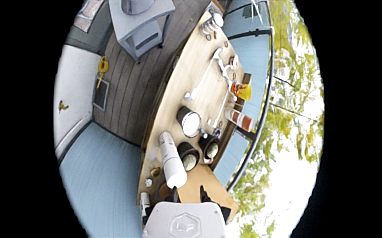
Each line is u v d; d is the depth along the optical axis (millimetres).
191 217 66
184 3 792
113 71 692
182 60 306
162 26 820
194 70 340
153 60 927
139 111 1020
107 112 769
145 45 664
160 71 1012
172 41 953
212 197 301
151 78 984
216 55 349
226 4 1027
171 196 122
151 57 902
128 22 231
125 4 143
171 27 876
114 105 813
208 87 396
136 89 927
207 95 406
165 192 439
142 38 556
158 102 883
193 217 66
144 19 271
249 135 423
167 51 971
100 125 687
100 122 722
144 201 342
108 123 807
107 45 518
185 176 208
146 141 927
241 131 482
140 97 981
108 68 635
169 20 419
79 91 238
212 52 352
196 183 347
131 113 969
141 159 786
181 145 395
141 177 359
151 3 237
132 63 805
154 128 330
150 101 1061
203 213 71
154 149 355
